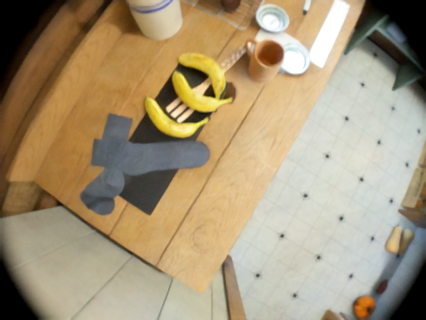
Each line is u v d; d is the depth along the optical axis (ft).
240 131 1.764
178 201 1.738
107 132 1.743
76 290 1.529
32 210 2.115
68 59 1.553
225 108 1.769
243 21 1.803
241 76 1.781
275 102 1.776
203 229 1.732
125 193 1.732
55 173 1.736
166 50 1.783
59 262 1.685
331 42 1.799
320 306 4.613
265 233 4.665
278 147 1.762
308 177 4.718
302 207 4.693
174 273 1.717
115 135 1.743
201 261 1.723
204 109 1.631
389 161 4.753
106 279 1.875
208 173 1.749
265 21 1.768
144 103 1.764
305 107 1.777
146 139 1.749
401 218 4.706
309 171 4.723
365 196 4.716
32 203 2.030
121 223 1.727
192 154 1.743
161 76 1.774
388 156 4.757
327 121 4.769
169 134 1.681
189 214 1.735
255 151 1.759
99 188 1.726
